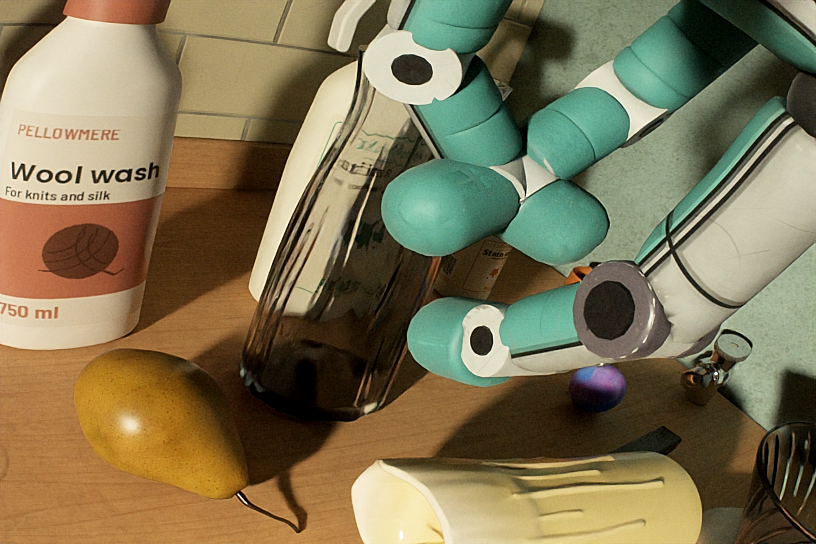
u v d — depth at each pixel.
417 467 0.235
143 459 0.253
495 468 0.247
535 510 0.230
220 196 0.589
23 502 0.241
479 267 0.512
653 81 0.116
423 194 0.109
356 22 0.357
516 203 0.118
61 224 0.299
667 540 0.249
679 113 0.539
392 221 0.114
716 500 0.375
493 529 0.217
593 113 0.120
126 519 0.256
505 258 0.518
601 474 0.259
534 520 0.226
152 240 0.349
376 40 0.100
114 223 0.317
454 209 0.109
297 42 0.556
